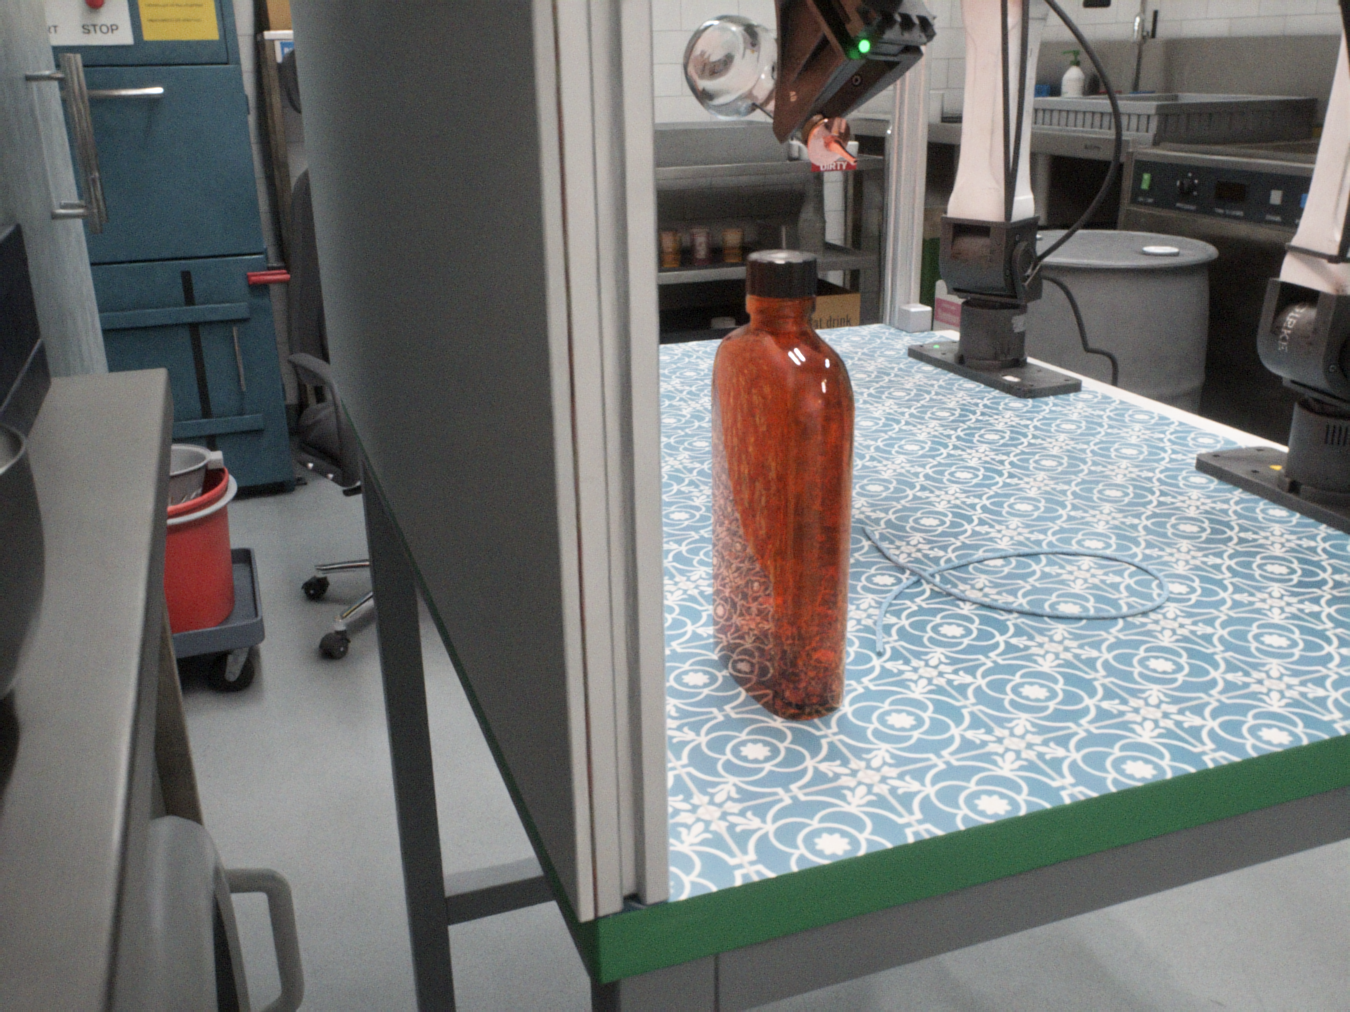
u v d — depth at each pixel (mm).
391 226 679
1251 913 1710
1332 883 1768
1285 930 1676
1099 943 1658
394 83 601
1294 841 596
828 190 4356
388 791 2030
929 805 520
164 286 3151
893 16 711
